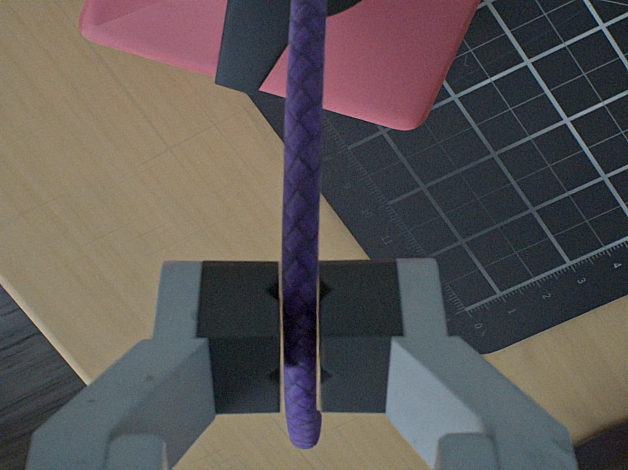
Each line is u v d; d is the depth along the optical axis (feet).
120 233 1.365
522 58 1.268
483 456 0.422
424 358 0.463
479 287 1.359
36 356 4.663
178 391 0.470
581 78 1.273
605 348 1.390
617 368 1.398
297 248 0.489
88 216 1.360
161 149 1.329
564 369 1.401
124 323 1.403
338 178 1.321
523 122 1.292
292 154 0.486
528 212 1.326
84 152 1.334
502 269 1.350
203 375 0.485
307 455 1.453
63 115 1.321
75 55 1.297
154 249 1.370
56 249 1.375
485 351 1.385
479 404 0.442
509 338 1.379
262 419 1.439
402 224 1.337
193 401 0.487
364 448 1.447
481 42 1.264
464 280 1.356
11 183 1.350
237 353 0.483
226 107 1.310
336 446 1.448
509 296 1.361
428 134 1.300
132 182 1.344
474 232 1.337
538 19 1.254
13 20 1.287
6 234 1.371
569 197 1.318
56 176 1.345
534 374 1.405
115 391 0.449
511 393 0.447
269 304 0.490
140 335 1.408
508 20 1.255
